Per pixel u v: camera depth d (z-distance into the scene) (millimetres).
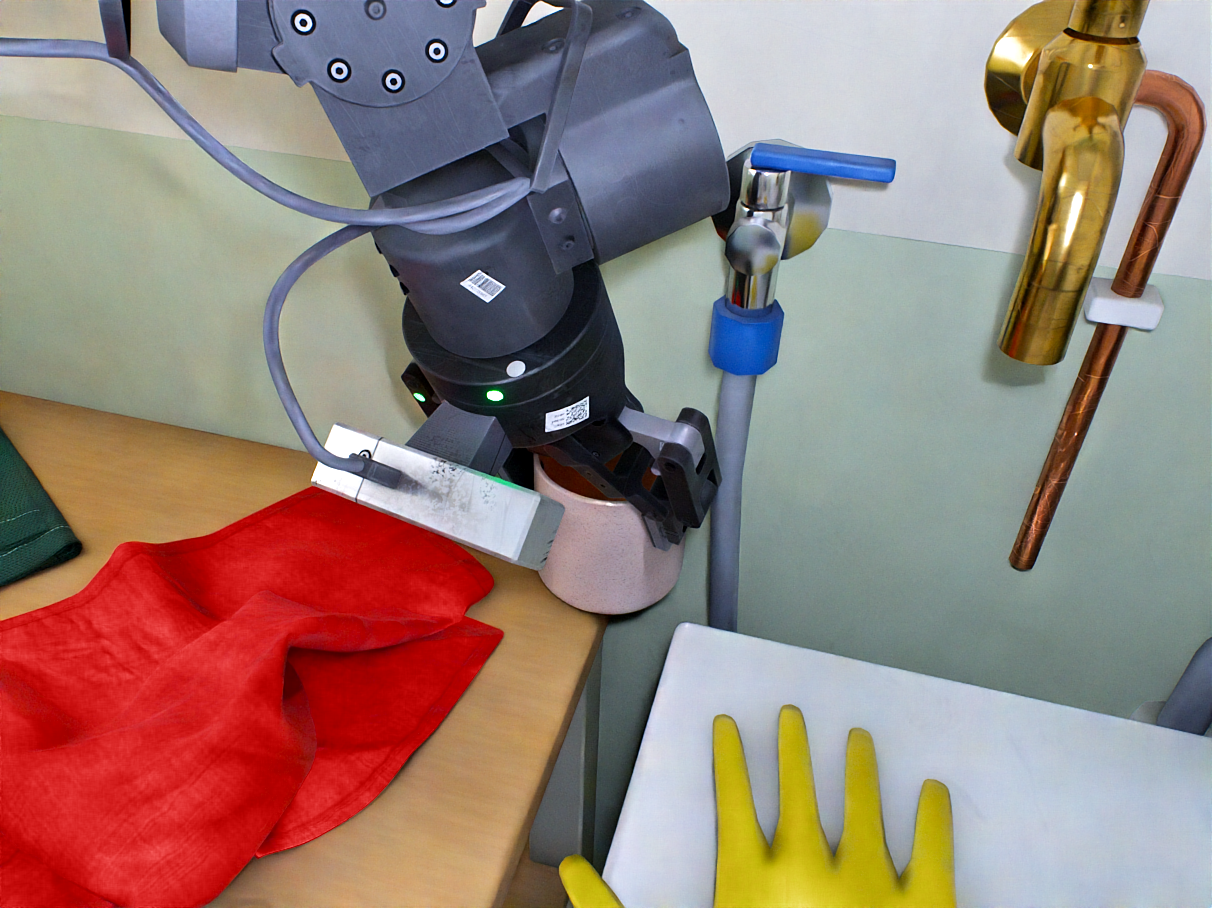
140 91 501
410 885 386
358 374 571
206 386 610
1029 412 471
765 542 562
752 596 589
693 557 583
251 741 383
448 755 435
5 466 578
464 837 403
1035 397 466
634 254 479
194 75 488
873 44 397
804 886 370
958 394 476
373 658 477
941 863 382
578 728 613
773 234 394
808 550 557
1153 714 530
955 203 425
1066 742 452
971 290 445
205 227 539
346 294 540
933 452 498
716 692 469
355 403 584
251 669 403
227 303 566
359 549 538
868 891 368
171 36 250
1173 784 435
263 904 378
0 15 497
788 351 487
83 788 378
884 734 452
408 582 514
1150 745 452
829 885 372
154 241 554
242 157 507
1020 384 464
